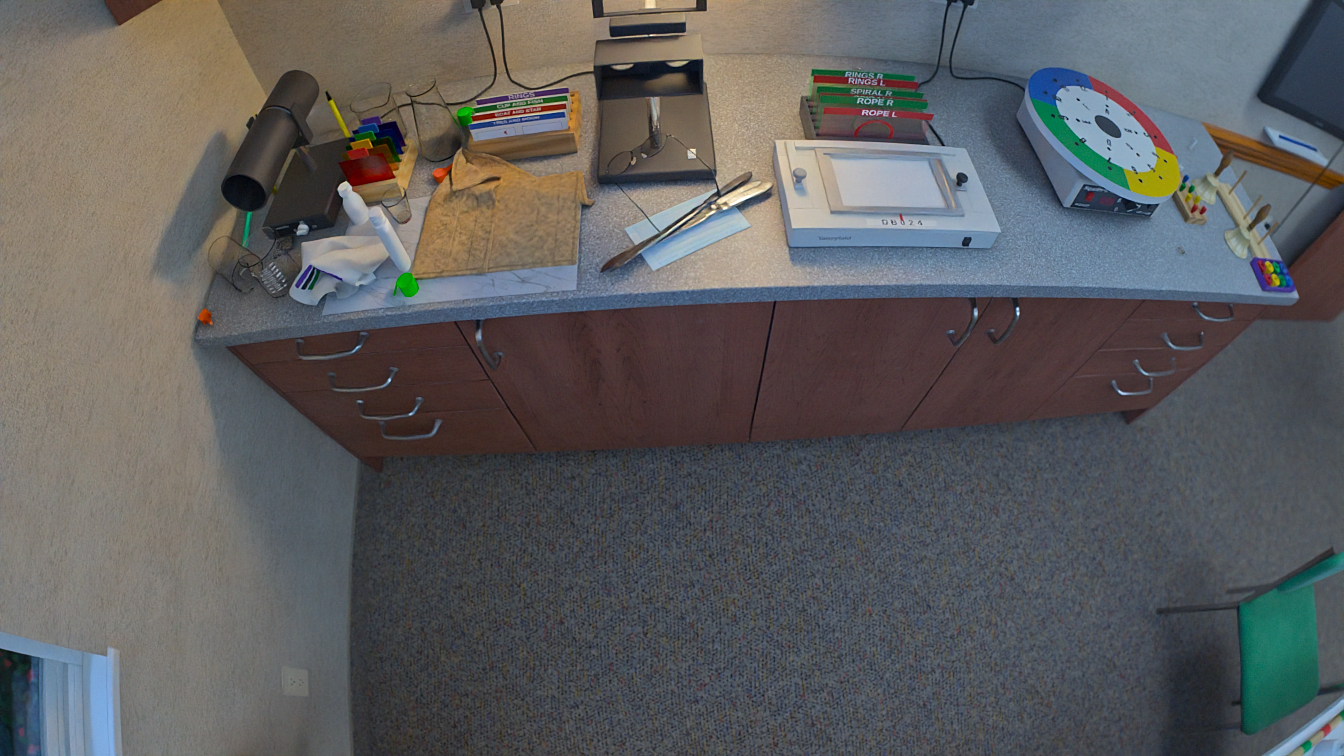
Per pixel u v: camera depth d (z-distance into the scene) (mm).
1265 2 810
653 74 851
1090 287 958
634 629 1576
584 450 1793
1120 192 910
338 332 958
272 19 915
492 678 1504
